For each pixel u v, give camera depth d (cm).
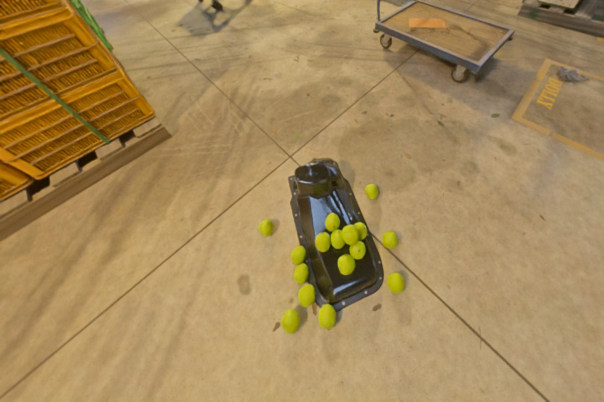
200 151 140.0
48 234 111.5
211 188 123.8
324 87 174.2
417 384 75.4
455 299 89.3
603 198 112.1
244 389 76.2
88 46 107.0
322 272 92.9
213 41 225.8
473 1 260.9
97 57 111.0
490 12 242.0
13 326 89.3
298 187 106.8
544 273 93.5
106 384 78.2
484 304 87.9
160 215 115.4
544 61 184.1
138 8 286.0
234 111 161.3
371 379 76.6
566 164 124.7
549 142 134.3
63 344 85.5
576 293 89.0
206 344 83.8
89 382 78.7
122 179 129.6
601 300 87.3
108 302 93.0
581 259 96.1
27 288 97.3
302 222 105.1
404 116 151.9
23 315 91.4
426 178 122.6
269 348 82.4
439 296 90.2
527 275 93.3
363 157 132.7
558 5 216.2
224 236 107.7
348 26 234.6
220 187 124.0
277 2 281.0
